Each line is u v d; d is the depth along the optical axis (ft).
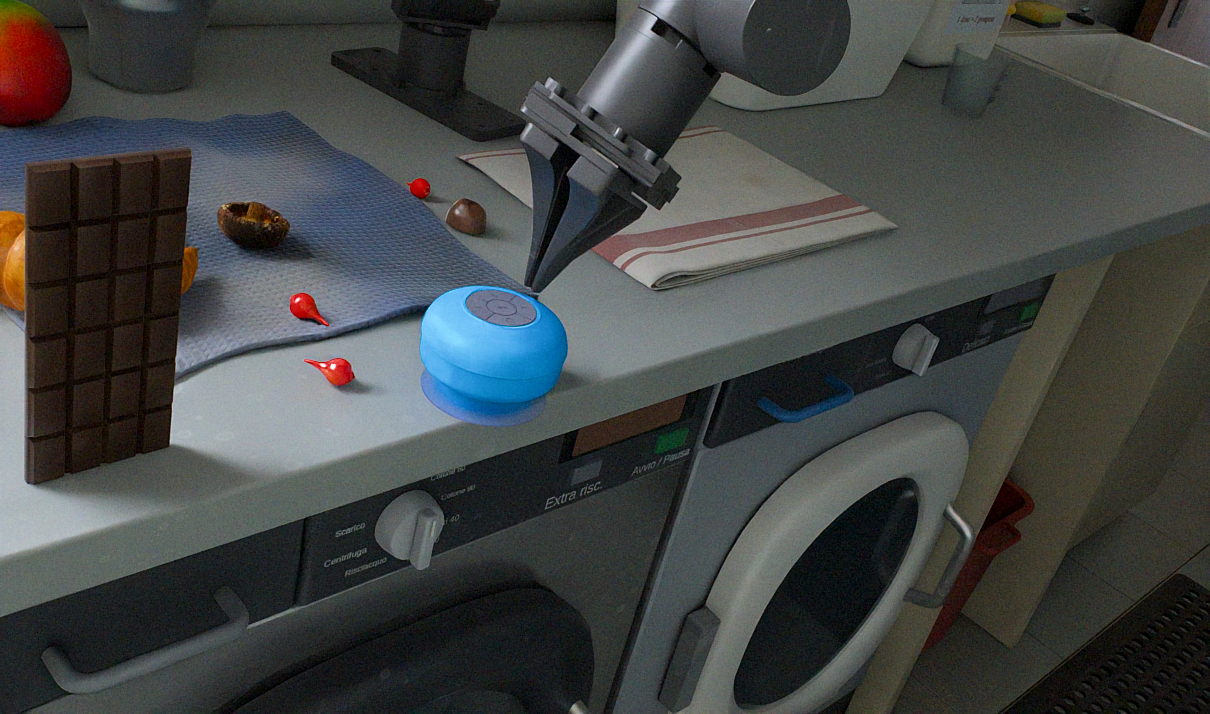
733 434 3.462
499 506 2.841
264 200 2.791
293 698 2.590
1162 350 5.895
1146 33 7.789
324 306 2.456
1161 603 7.539
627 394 2.554
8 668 2.076
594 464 3.007
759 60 1.800
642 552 3.496
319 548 2.474
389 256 2.711
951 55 5.597
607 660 3.702
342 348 2.349
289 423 2.101
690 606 3.916
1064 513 6.437
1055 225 4.021
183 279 2.292
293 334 2.324
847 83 4.652
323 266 2.599
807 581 4.951
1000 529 6.041
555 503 2.999
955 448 4.449
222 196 2.777
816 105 4.609
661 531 3.509
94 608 2.140
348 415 2.162
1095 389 6.179
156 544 1.859
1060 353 4.723
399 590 2.774
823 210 3.572
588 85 2.043
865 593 4.919
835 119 4.505
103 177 1.626
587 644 3.245
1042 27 7.164
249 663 2.541
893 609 4.919
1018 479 6.593
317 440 2.077
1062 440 6.364
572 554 3.227
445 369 2.184
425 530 2.529
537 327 2.221
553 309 2.689
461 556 2.875
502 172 3.232
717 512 3.697
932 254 3.526
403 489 2.563
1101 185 4.563
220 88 3.364
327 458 2.040
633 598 3.607
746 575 3.822
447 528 2.744
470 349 2.151
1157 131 5.550
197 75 3.409
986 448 5.028
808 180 3.757
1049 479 6.461
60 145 2.809
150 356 1.838
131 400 1.857
